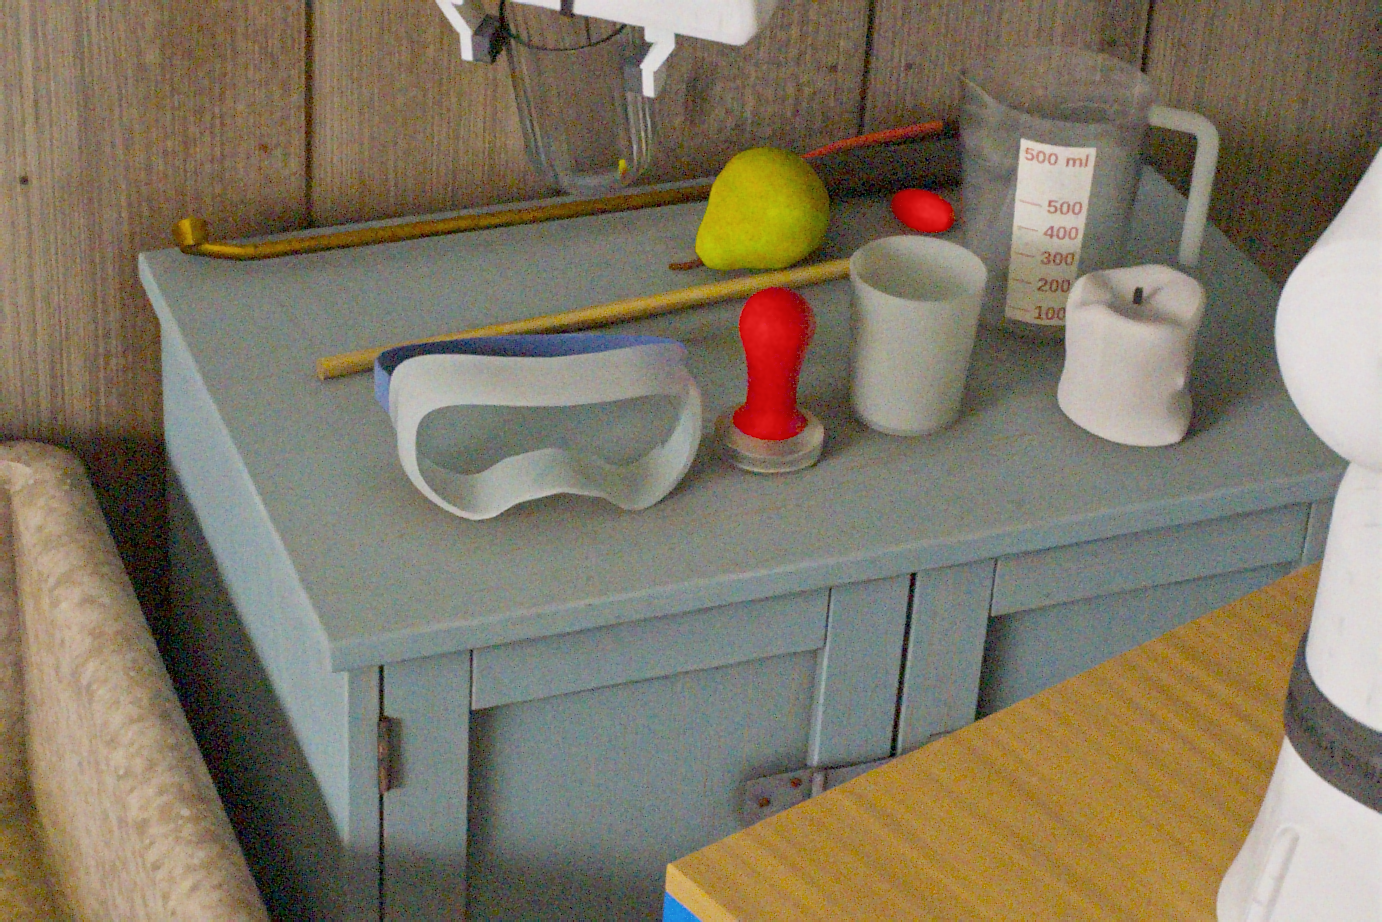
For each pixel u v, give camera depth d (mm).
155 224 1835
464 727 1581
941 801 1467
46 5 1739
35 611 1804
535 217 1848
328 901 1654
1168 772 1494
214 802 1587
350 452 1653
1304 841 1324
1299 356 1163
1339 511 1292
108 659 1668
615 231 1870
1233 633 1593
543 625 1549
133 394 1889
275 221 1863
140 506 1932
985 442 1694
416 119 1858
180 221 1792
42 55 1754
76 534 1765
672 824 1678
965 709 1698
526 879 1661
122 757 1613
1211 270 1870
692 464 1660
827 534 1611
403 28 1824
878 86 1963
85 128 1787
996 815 1460
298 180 1854
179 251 1824
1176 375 1687
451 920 1645
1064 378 1717
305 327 1758
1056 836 1449
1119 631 1722
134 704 1636
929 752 1498
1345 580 1283
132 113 1793
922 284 1836
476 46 1495
